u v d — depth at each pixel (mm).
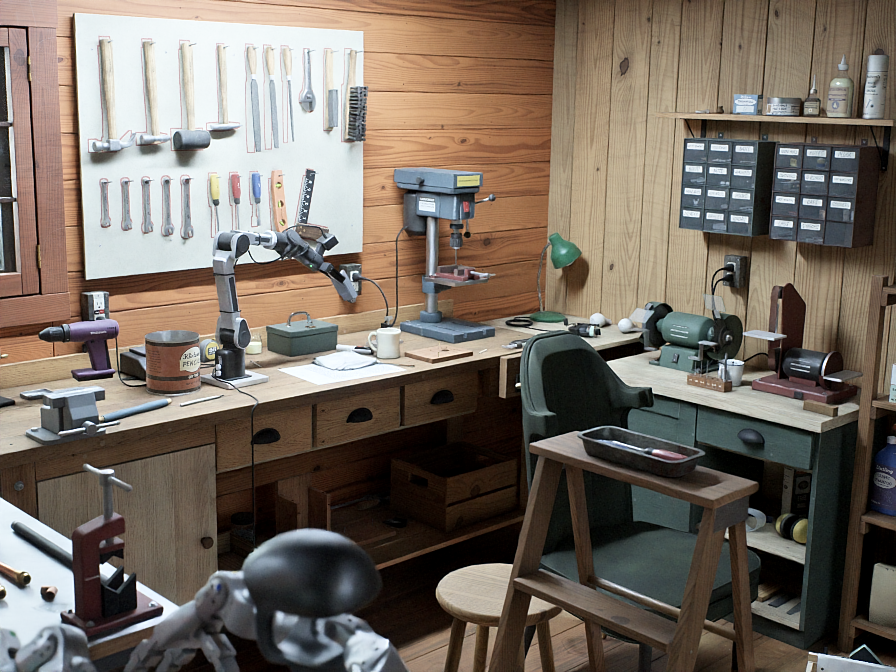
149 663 1595
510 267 4905
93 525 2021
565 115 4878
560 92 4882
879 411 3693
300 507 3865
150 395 3409
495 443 5017
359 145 4203
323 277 4229
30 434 2964
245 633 1511
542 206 4982
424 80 4411
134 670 1606
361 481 4517
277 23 3921
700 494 2206
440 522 4154
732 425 3907
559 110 4898
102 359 3349
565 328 4708
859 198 3861
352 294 3843
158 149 3655
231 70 3790
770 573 4250
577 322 4837
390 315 4454
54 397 2886
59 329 3270
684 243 4530
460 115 4567
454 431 4676
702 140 4374
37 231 3450
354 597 1193
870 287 4004
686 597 2212
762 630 3982
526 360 3512
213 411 3255
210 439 3294
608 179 4758
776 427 3787
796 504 4144
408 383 3747
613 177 4738
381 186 4349
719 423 3944
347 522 4226
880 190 3935
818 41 4027
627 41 4604
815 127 4076
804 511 4165
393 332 3913
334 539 1227
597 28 4701
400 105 4348
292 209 4045
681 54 4432
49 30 3371
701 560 2205
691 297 4538
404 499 4283
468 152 4629
